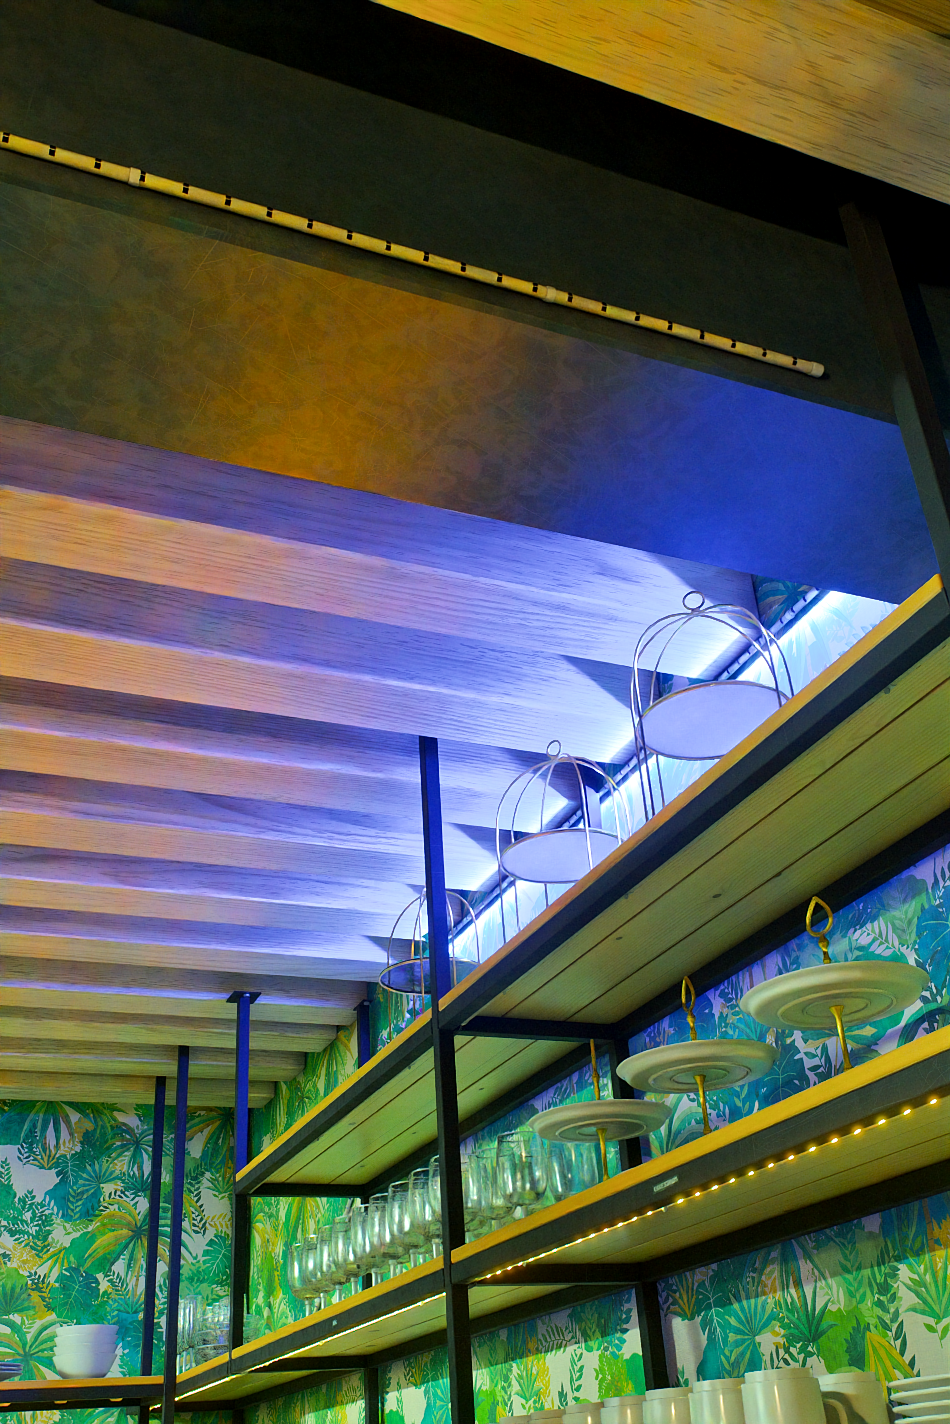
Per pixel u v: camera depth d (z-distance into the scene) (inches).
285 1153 104.64
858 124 48.28
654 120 55.37
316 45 48.90
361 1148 109.23
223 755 85.57
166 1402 125.58
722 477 54.22
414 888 112.12
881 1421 52.90
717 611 70.60
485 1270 68.96
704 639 77.30
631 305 48.84
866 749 54.11
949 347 55.91
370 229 45.23
